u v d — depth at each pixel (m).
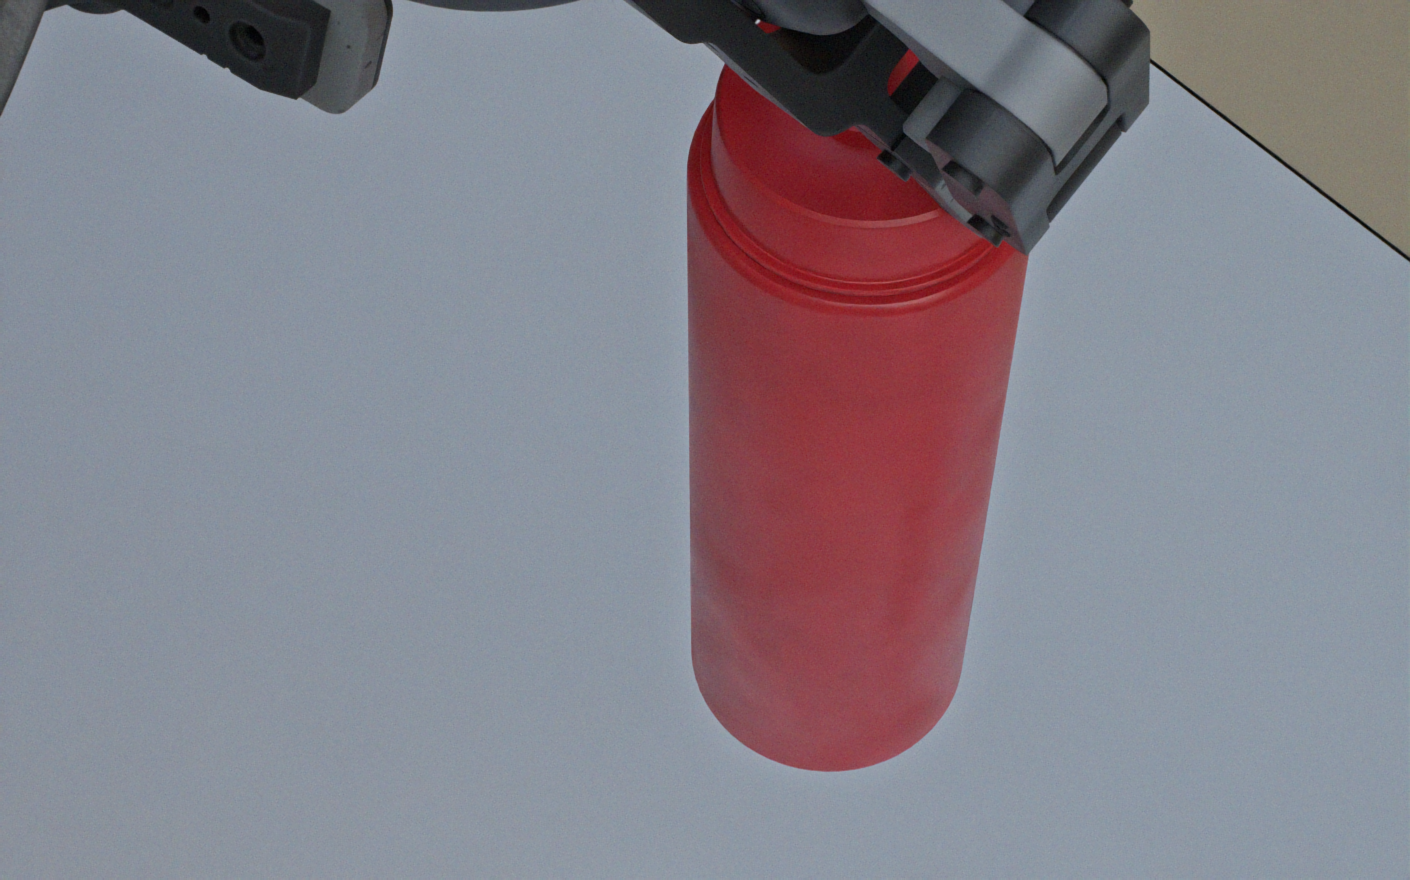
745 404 0.476
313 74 0.441
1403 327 1.178
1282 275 1.191
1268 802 0.989
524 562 1.020
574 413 1.077
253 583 0.996
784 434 0.476
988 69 0.326
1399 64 1.178
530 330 1.106
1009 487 1.081
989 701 1.004
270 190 1.143
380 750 0.952
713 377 0.480
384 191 1.152
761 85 0.361
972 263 0.445
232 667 0.969
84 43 1.192
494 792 0.947
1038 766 0.986
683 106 1.216
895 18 0.328
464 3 0.316
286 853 0.918
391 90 1.197
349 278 1.113
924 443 0.478
